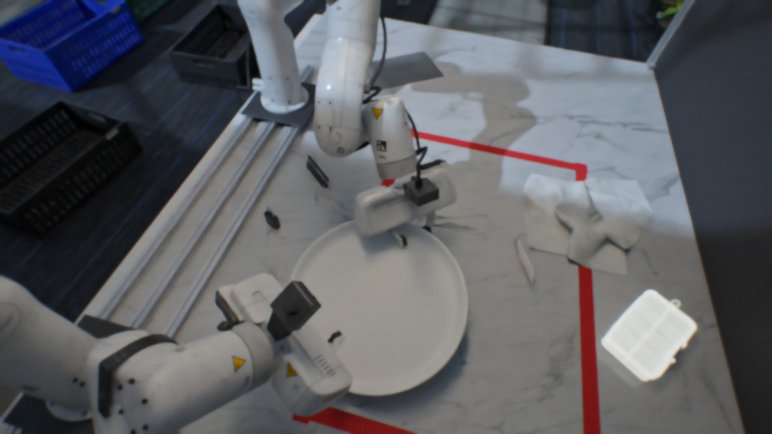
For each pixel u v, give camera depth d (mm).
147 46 2557
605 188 966
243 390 424
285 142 996
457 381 684
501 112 1130
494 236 870
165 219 865
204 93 2293
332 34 619
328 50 618
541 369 702
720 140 882
